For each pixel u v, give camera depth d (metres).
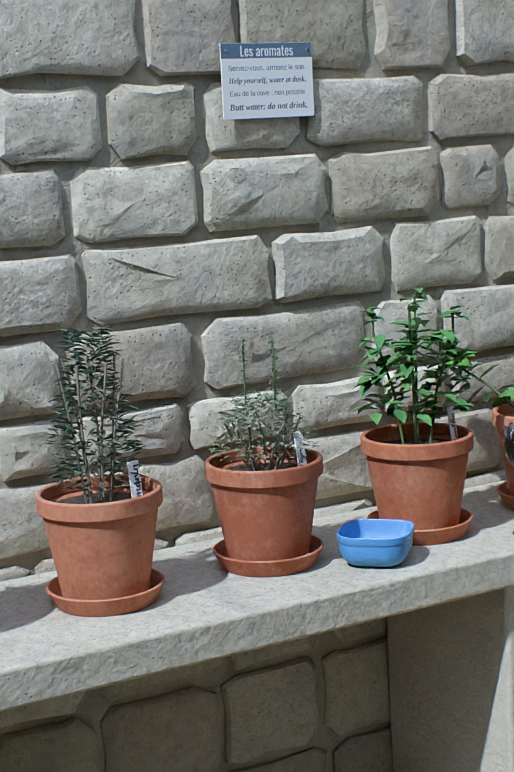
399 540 1.882
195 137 2.022
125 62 1.955
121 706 2.073
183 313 2.046
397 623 2.237
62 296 1.948
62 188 1.944
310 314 2.147
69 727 2.027
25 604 1.836
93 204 1.959
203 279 2.046
